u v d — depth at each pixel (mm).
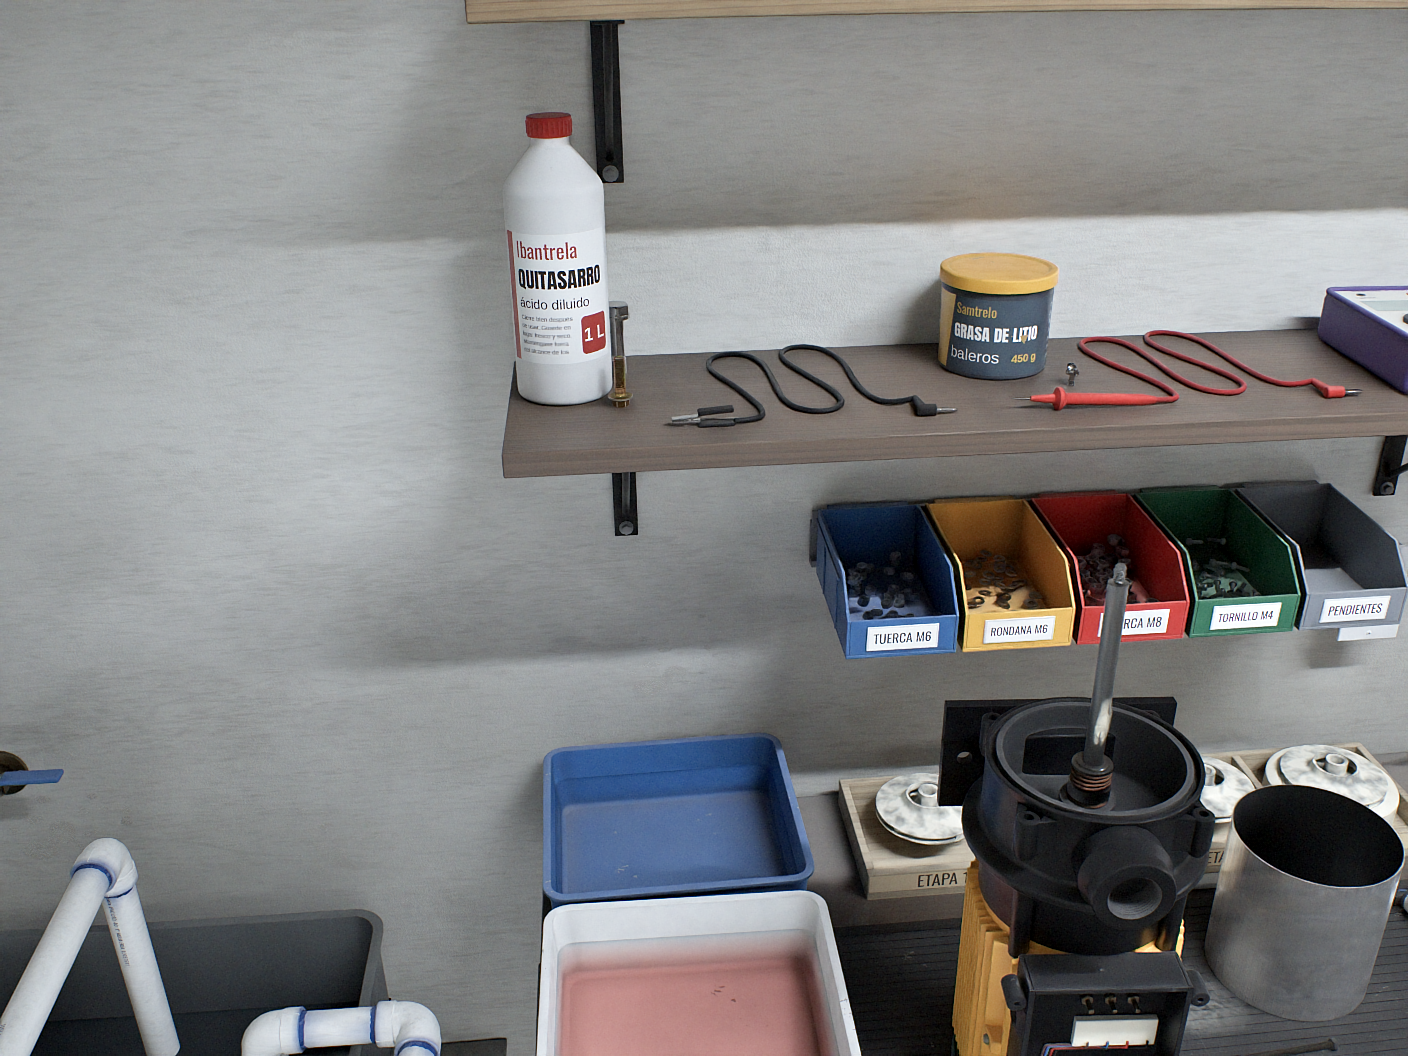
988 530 1335
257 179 1141
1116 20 1146
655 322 1230
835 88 1151
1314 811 1230
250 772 1409
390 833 1461
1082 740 994
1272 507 1354
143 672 1344
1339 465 1364
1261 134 1202
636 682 1403
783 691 1425
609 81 1027
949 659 1426
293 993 1486
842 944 1264
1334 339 1214
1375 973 1212
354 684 1373
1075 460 1333
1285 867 1265
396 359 1223
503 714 1405
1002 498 1325
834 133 1168
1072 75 1164
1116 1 927
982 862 931
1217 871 1353
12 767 1373
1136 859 836
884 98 1159
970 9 921
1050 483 1342
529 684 1392
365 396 1236
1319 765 1440
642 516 1317
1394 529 1405
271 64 1100
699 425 1058
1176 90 1178
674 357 1228
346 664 1361
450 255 1185
